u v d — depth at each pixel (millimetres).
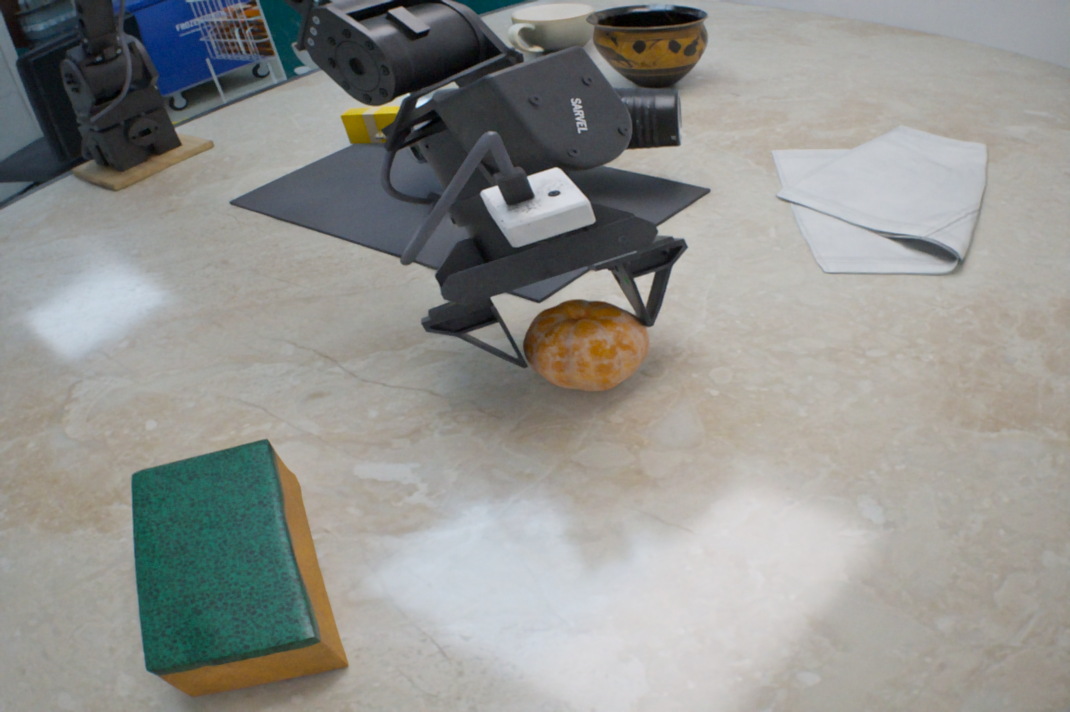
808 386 464
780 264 568
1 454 512
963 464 397
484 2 1876
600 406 476
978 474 390
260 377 542
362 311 589
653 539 393
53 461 499
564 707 323
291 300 615
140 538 379
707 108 820
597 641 350
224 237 721
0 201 3005
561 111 362
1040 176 635
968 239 545
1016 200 604
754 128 765
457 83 462
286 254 676
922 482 393
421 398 503
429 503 432
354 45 395
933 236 542
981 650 306
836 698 304
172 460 486
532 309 562
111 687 351
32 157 2138
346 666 351
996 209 596
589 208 334
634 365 463
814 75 881
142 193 846
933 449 409
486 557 398
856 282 539
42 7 4614
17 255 776
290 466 469
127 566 418
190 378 552
